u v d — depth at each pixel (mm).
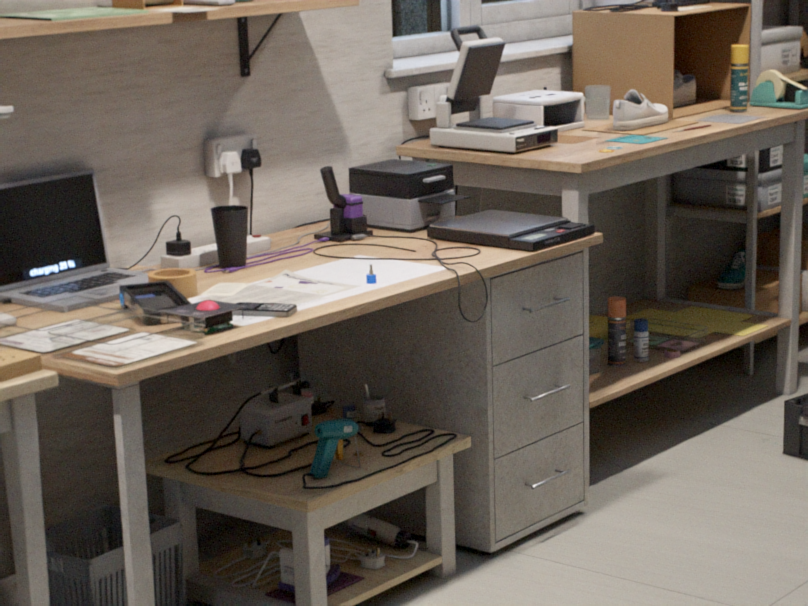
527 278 4387
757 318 5738
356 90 4831
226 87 4452
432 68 5026
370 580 4173
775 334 6129
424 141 5011
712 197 6023
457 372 4369
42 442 4162
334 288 3983
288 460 4124
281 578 4082
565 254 4501
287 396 4294
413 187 4561
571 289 4547
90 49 4101
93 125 4140
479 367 4325
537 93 5235
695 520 4700
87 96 4114
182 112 4349
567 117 5274
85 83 4104
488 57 4858
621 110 5104
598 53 5461
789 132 5544
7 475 3380
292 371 4798
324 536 4136
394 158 4998
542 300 4452
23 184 3968
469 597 4223
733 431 5438
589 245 4509
